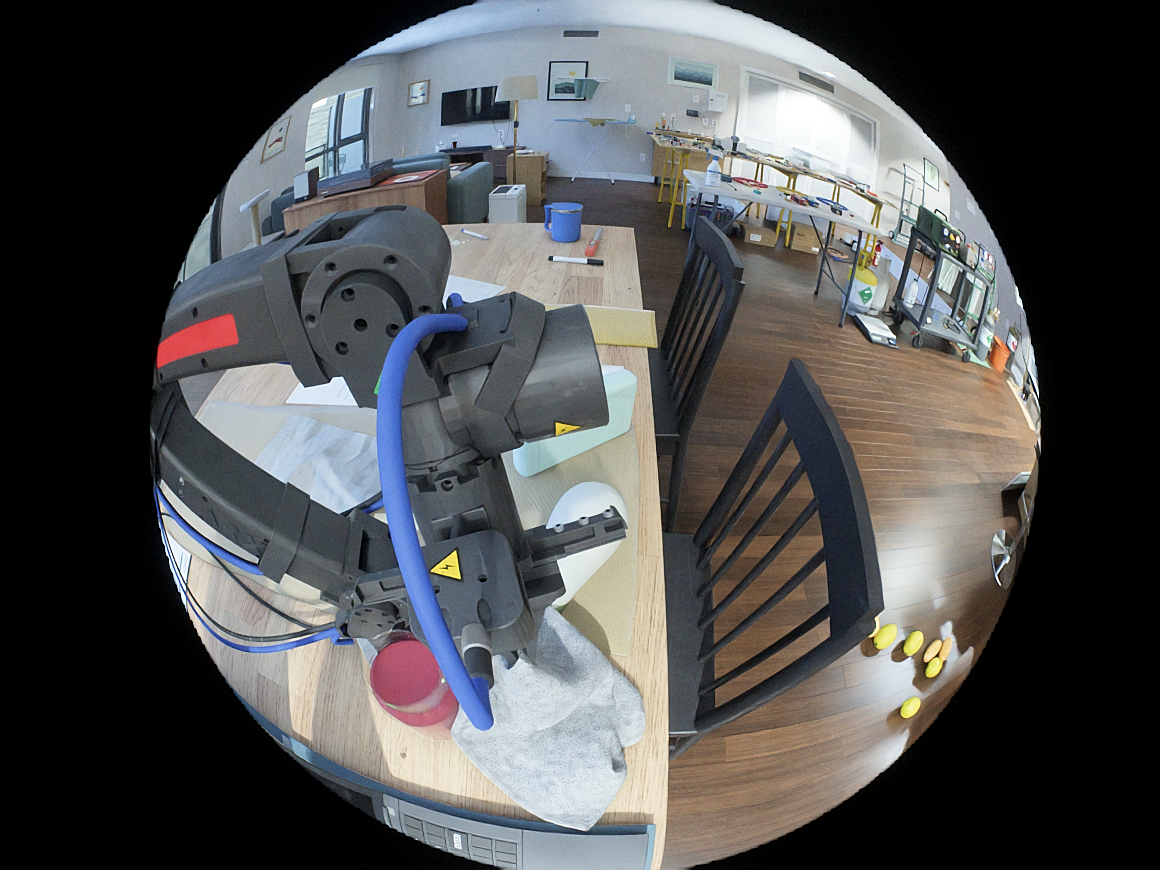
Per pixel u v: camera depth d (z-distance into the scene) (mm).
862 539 361
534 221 3731
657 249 3308
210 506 209
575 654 349
